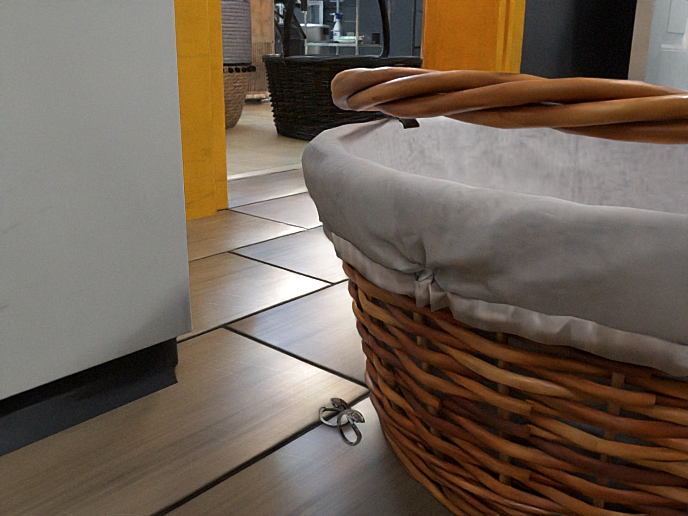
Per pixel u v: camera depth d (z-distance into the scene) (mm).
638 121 198
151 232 424
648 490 261
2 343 365
